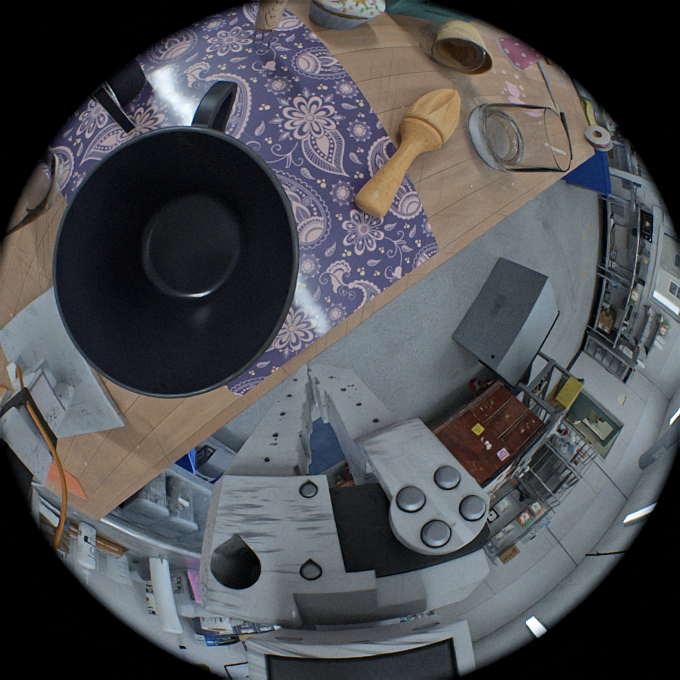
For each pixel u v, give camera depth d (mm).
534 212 1455
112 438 184
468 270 1470
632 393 2413
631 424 2114
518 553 2027
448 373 1905
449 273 1424
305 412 91
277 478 54
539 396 1937
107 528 268
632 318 2413
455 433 1698
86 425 153
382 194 151
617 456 2035
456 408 2261
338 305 214
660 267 1247
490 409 1714
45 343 103
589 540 1440
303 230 173
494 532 2738
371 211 159
